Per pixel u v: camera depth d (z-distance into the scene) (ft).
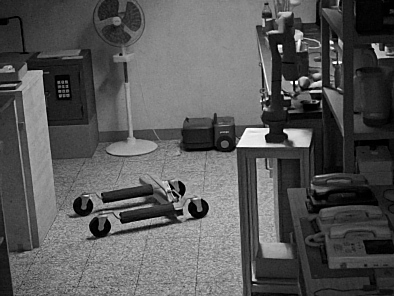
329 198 9.732
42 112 17.169
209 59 22.329
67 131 21.596
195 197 17.233
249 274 13.324
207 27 22.095
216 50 22.255
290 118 13.566
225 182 19.409
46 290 14.651
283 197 13.980
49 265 15.628
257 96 22.558
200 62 22.361
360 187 9.758
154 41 22.253
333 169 13.377
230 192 18.764
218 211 17.719
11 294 13.513
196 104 22.684
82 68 21.149
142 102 22.728
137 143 22.213
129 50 22.346
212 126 21.615
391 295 7.641
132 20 21.101
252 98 22.578
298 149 12.585
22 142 15.865
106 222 16.730
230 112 22.709
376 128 10.789
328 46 12.905
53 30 22.276
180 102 22.686
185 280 14.714
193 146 21.662
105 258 15.783
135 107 22.774
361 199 9.645
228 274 14.843
